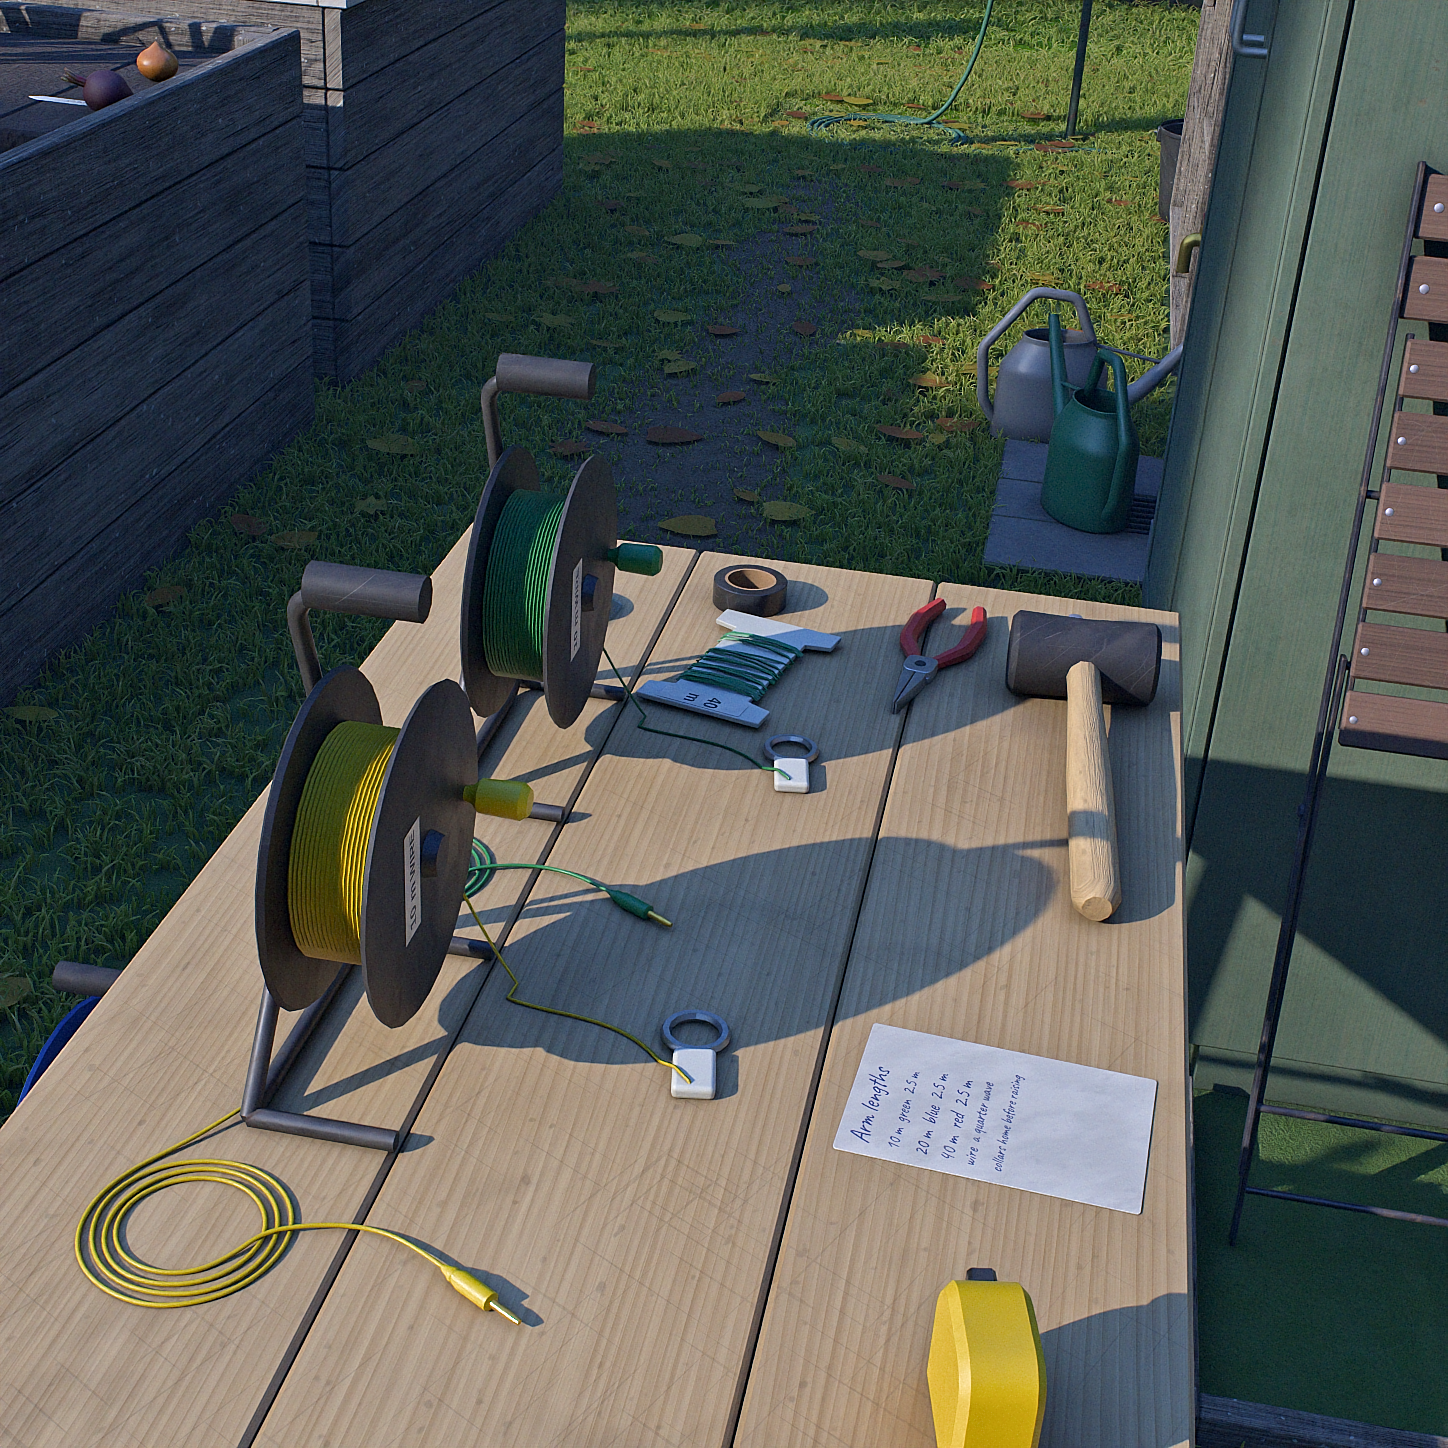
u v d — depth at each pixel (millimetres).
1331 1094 2212
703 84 6603
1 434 2688
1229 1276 1989
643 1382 857
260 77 3353
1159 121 6570
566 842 1224
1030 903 1195
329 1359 858
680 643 1467
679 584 1556
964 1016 1095
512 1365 861
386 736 977
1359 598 1947
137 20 3505
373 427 3852
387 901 935
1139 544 3506
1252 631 1982
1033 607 1555
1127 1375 876
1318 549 1932
